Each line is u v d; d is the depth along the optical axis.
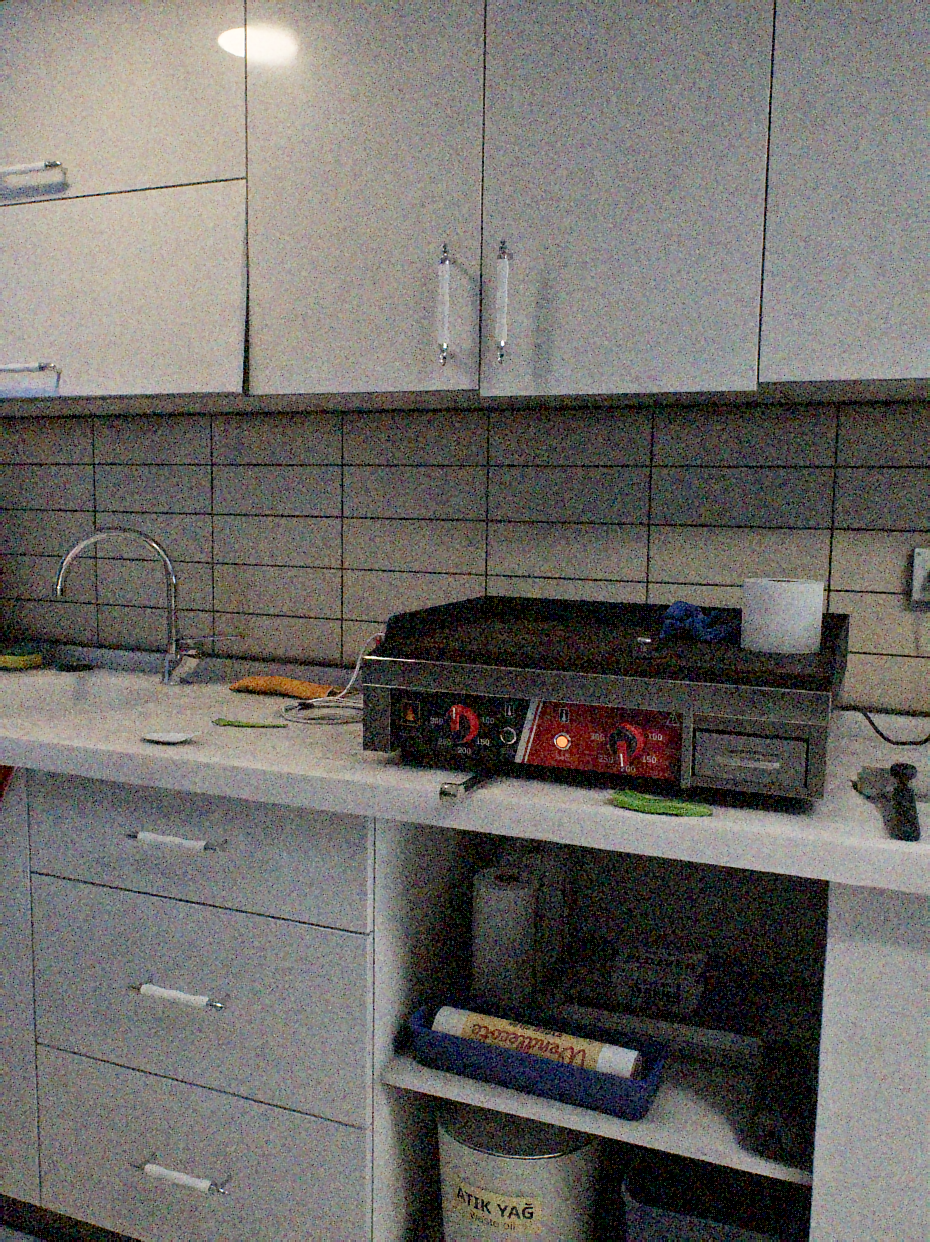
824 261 1.426
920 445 1.679
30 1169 1.771
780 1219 1.600
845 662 1.634
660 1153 1.654
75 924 1.680
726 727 1.305
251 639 2.182
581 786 1.412
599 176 1.526
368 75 1.642
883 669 1.733
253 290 1.755
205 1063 1.611
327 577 2.102
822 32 1.399
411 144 1.627
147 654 2.266
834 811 1.315
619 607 1.821
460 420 1.964
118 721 1.768
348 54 1.651
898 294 1.396
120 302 1.836
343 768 1.485
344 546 2.081
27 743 1.624
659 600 1.860
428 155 1.619
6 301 1.930
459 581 1.997
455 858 1.771
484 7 1.565
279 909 1.532
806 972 1.806
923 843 1.196
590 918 1.943
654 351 1.521
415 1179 1.689
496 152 1.579
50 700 2.176
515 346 1.598
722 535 1.808
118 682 2.171
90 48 1.827
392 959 1.559
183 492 2.209
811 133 1.416
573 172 1.539
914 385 1.473
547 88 1.541
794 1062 1.468
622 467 1.861
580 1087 1.448
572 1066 1.445
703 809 1.296
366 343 1.689
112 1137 1.696
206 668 2.210
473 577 1.986
